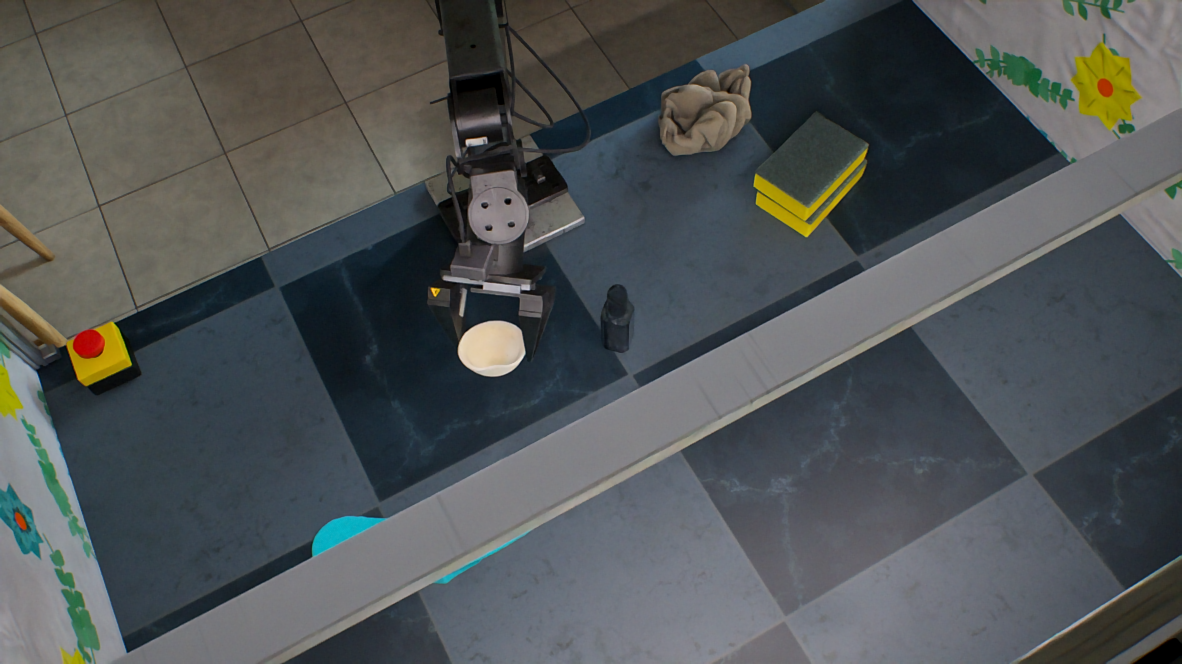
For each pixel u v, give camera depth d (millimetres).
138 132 2644
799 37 1692
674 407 527
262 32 2790
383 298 1490
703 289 1476
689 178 1568
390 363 1440
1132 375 1388
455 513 505
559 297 1479
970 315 1440
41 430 1358
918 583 1269
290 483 1363
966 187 1541
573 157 1595
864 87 1638
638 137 1608
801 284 1474
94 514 1353
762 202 1524
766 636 1247
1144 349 1405
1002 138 1581
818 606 1261
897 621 1249
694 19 2751
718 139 1538
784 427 1373
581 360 1431
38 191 2568
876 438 1360
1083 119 1490
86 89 2720
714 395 529
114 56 2771
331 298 1493
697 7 2771
